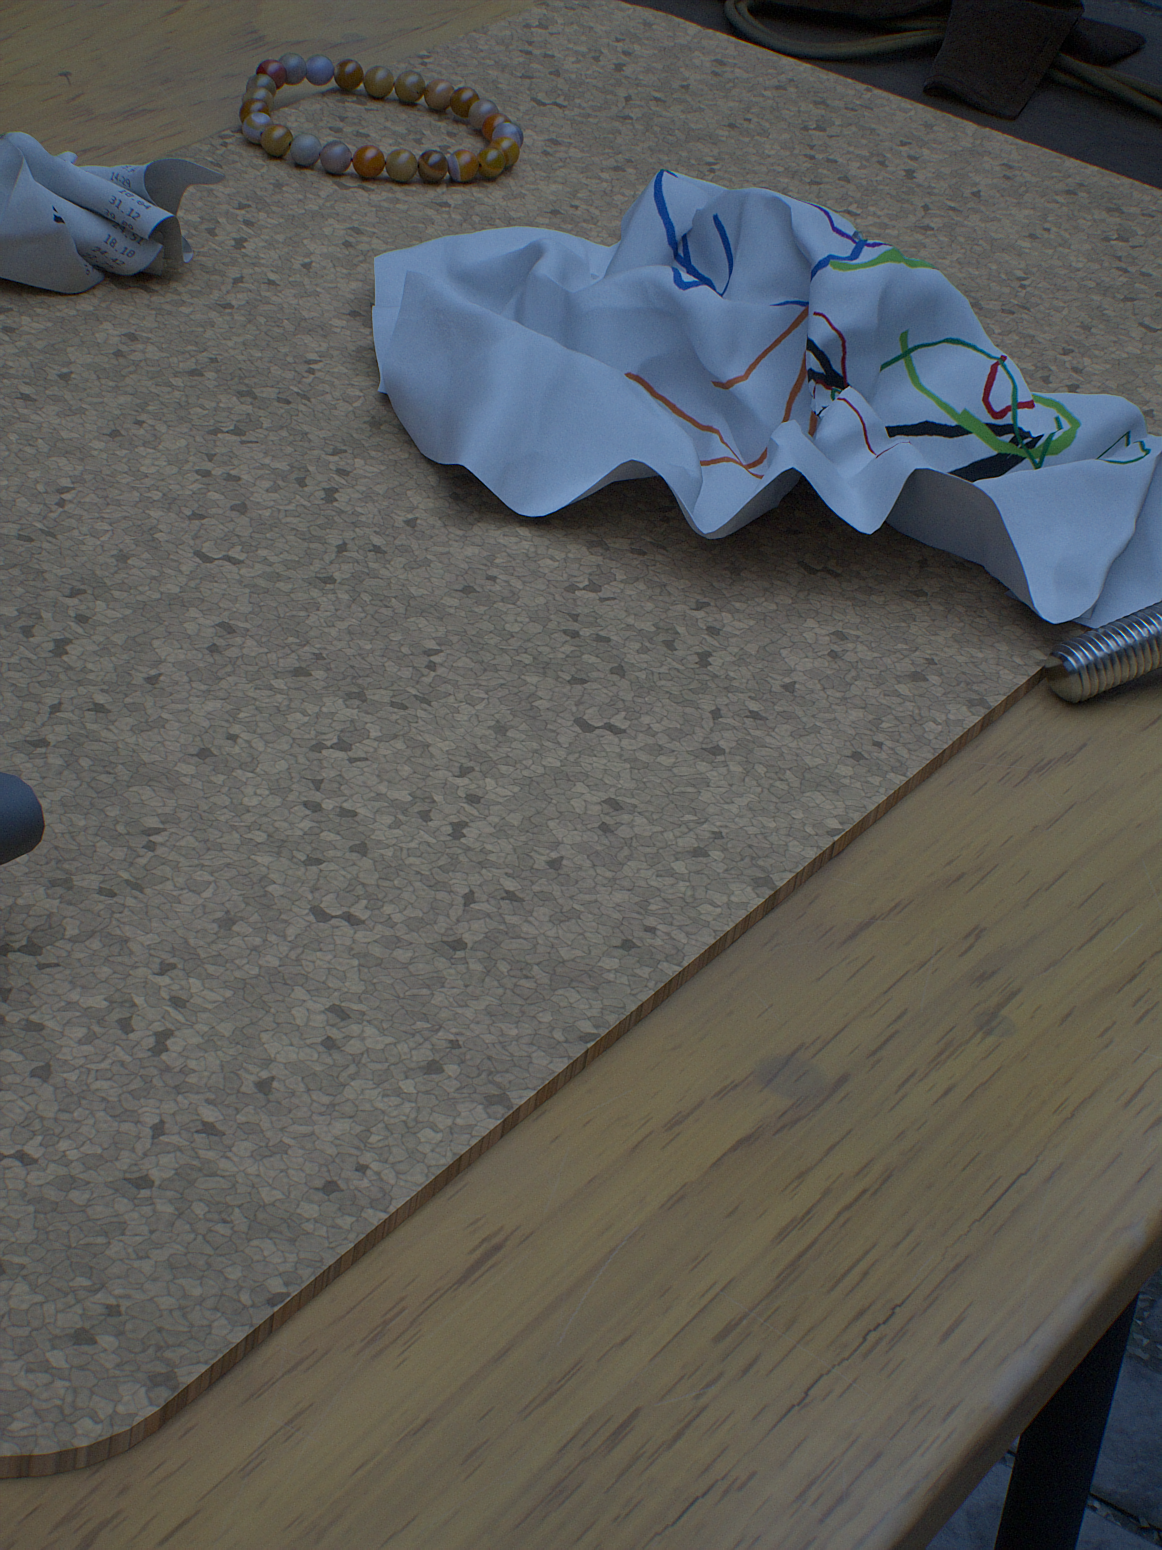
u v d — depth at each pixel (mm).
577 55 1018
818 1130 616
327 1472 527
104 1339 537
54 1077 589
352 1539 516
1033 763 732
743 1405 553
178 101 956
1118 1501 1688
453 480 788
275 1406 537
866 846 695
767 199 812
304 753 684
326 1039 609
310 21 1020
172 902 636
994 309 913
